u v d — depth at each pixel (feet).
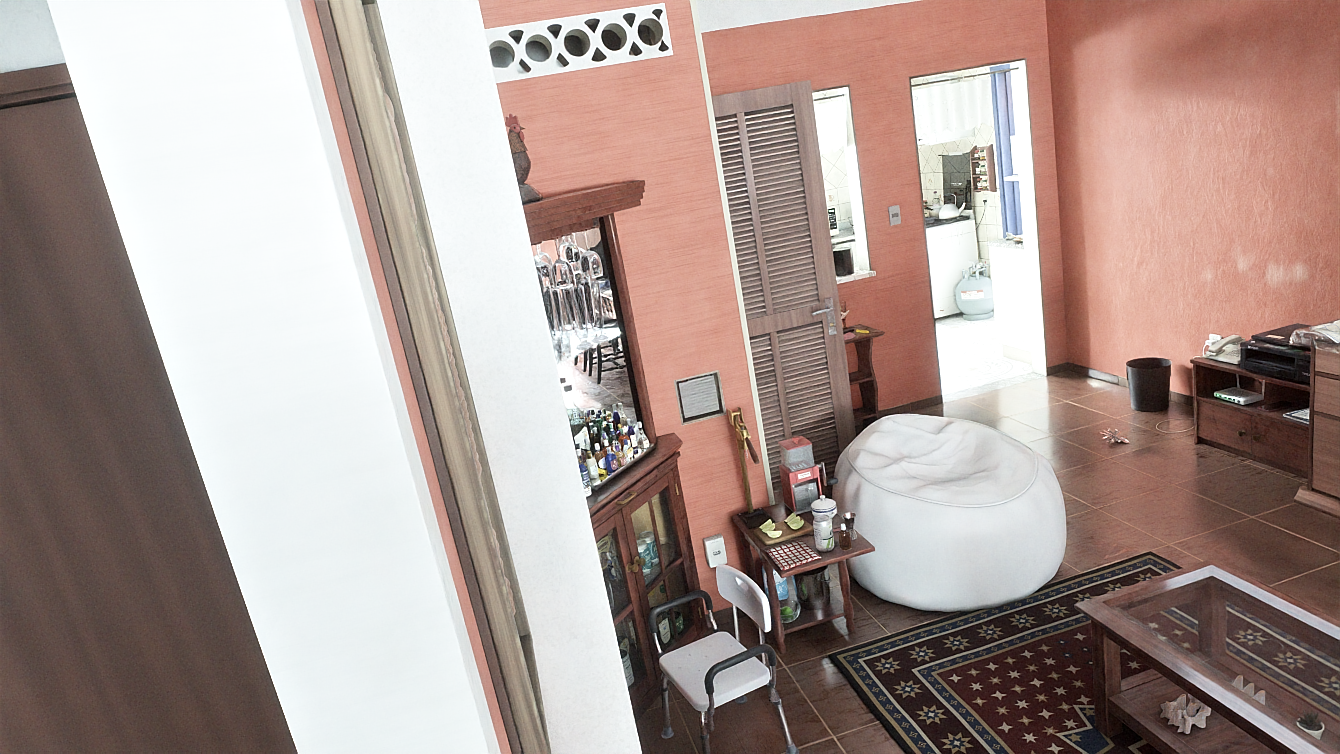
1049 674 9.252
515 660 3.246
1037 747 8.241
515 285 4.722
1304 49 12.163
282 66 1.872
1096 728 8.319
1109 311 17.405
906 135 16.996
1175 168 14.941
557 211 8.297
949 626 10.441
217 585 4.139
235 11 1.827
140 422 3.899
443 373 2.953
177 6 1.798
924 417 12.518
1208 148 14.175
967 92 17.441
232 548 2.065
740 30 15.771
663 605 9.312
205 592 4.132
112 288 3.755
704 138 10.059
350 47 2.668
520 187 8.573
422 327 2.903
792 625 10.615
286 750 4.400
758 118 12.523
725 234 10.368
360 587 2.162
